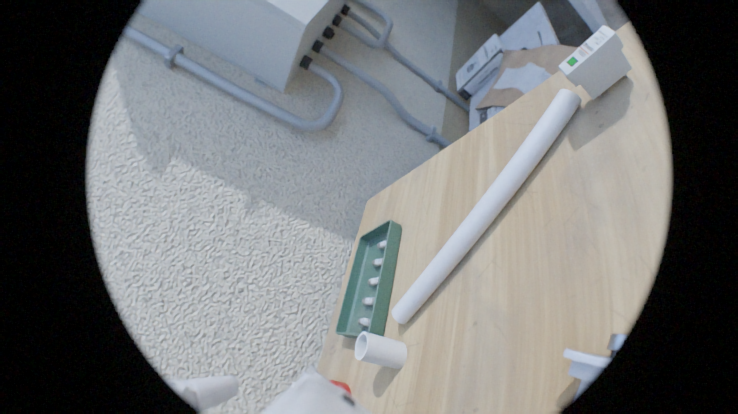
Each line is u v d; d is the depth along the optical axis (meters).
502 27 1.732
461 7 1.451
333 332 0.397
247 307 0.404
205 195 0.435
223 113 0.506
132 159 0.389
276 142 0.543
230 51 0.525
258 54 0.517
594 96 0.174
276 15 0.438
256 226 0.461
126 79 0.421
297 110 0.601
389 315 0.293
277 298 0.434
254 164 0.502
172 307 0.349
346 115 0.672
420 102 0.859
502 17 1.796
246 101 0.523
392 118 0.758
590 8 0.872
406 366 0.229
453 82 1.026
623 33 0.175
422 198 0.354
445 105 0.930
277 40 0.479
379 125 0.719
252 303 0.411
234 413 0.329
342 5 0.725
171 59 0.459
